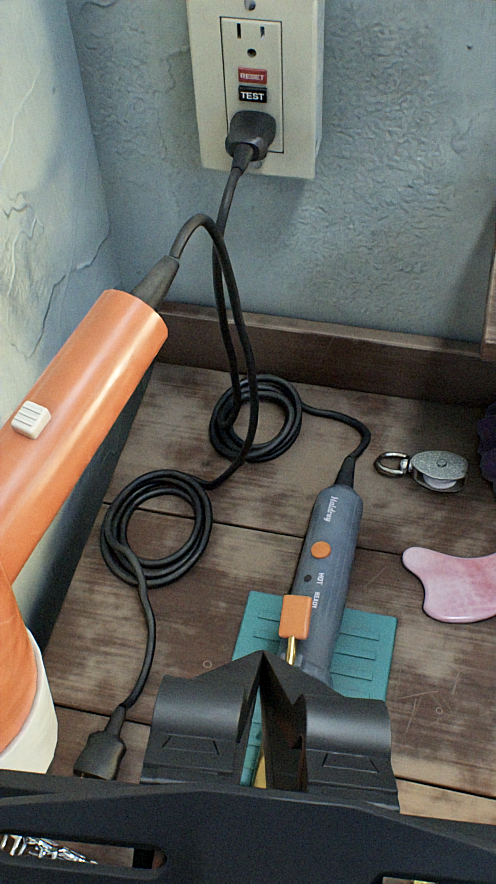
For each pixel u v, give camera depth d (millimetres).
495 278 537
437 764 573
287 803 173
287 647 563
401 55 539
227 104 545
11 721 376
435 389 728
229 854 176
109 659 622
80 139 612
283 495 694
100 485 761
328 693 248
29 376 592
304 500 691
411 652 617
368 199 622
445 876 176
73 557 725
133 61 581
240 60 521
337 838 175
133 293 426
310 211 641
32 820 174
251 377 584
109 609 644
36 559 651
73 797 174
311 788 201
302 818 174
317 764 208
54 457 383
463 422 729
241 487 700
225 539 674
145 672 609
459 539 667
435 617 626
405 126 574
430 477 682
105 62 586
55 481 384
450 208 614
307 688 251
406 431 726
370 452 715
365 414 737
